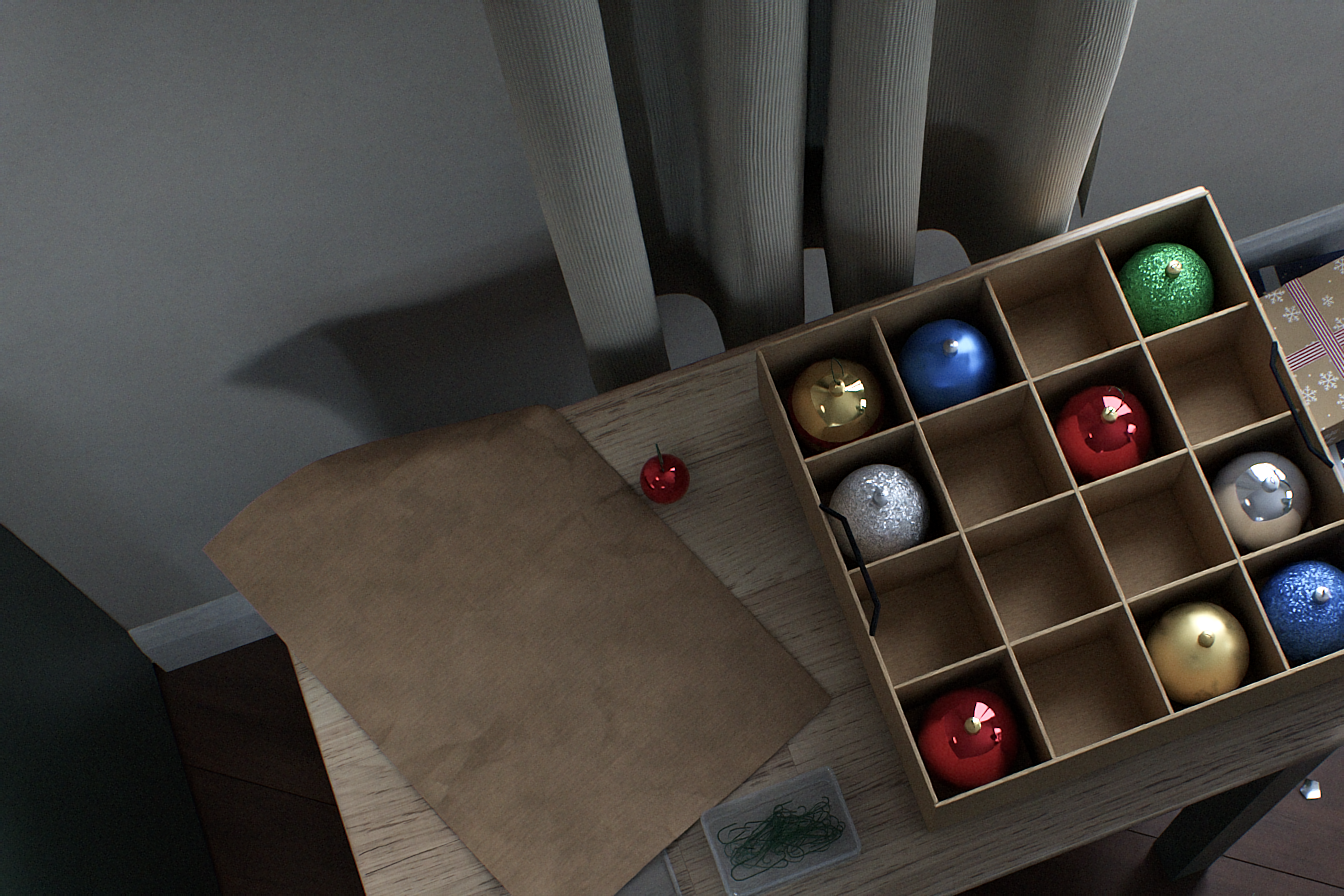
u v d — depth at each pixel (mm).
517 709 1345
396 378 1705
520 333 1713
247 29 1216
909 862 1324
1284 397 1320
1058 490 1355
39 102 1208
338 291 1539
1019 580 1371
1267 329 1338
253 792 2057
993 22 1341
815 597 1370
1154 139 1820
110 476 1678
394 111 1350
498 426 1399
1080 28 1239
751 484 1390
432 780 1330
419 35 1284
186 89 1247
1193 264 1366
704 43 1173
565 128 1152
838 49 1195
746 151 1255
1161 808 1337
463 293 1613
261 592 1363
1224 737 1349
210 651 2080
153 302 1457
